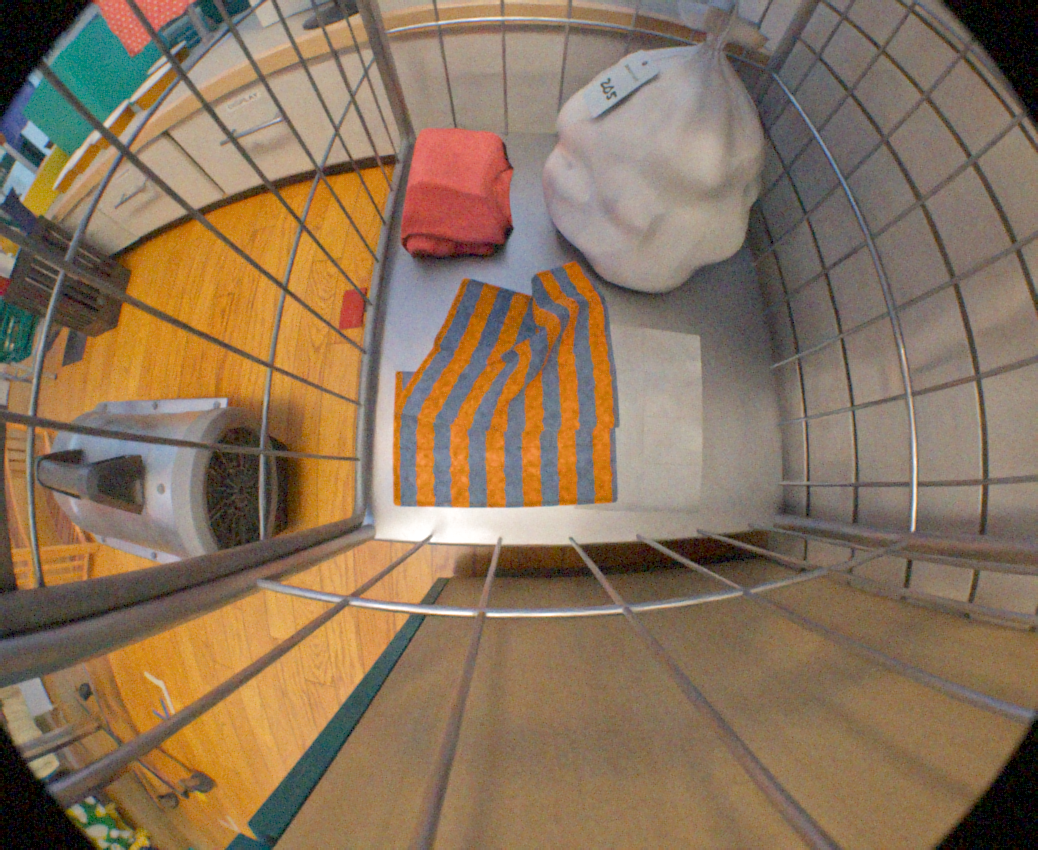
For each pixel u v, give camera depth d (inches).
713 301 19.66
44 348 2.32
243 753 20.85
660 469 18.43
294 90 16.15
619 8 11.72
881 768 2.09
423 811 2.11
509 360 18.44
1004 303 3.70
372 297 18.52
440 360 18.86
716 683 7.94
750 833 2.40
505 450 18.43
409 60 16.05
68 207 12.94
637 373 19.06
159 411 16.22
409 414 18.14
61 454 9.35
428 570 24.07
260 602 23.51
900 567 9.16
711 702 7.07
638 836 3.18
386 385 19.02
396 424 18.59
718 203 13.20
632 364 19.12
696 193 12.49
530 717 7.48
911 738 2.21
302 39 11.70
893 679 4.56
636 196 13.50
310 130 20.73
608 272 17.59
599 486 18.17
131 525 11.95
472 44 15.26
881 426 11.43
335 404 25.53
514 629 13.34
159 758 18.86
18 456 24.53
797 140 13.29
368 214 27.64
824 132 10.86
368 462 18.51
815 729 4.48
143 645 22.08
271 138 20.23
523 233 20.15
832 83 8.32
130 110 11.54
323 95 17.52
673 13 12.03
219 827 17.11
